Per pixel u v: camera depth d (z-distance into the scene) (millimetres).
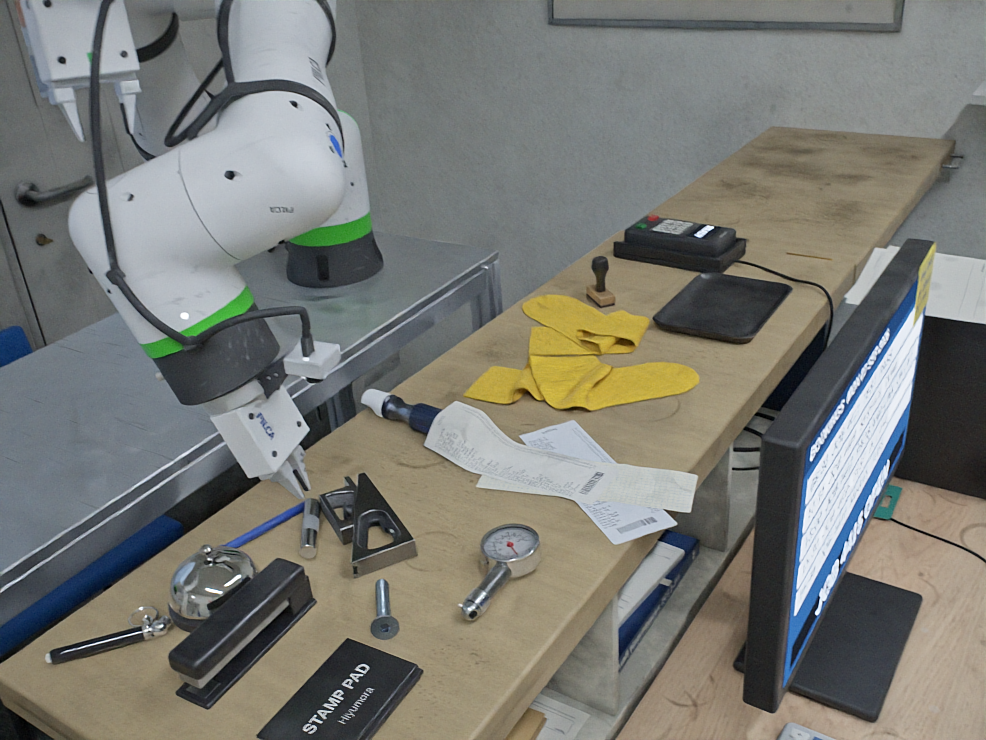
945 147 1928
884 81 2005
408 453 1043
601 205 2515
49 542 942
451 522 928
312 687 729
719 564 1254
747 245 1529
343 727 693
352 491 951
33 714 772
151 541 1855
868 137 2031
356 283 1485
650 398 1109
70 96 754
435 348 3087
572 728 1032
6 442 1121
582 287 1414
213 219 746
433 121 2702
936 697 1037
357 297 1435
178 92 1215
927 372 1303
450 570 864
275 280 1519
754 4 2075
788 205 1684
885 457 1121
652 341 1242
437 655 772
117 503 1004
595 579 840
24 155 1977
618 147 2415
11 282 1992
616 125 2392
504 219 2711
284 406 885
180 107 1237
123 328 1392
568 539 892
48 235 2058
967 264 1336
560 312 1334
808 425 779
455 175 2741
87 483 1031
